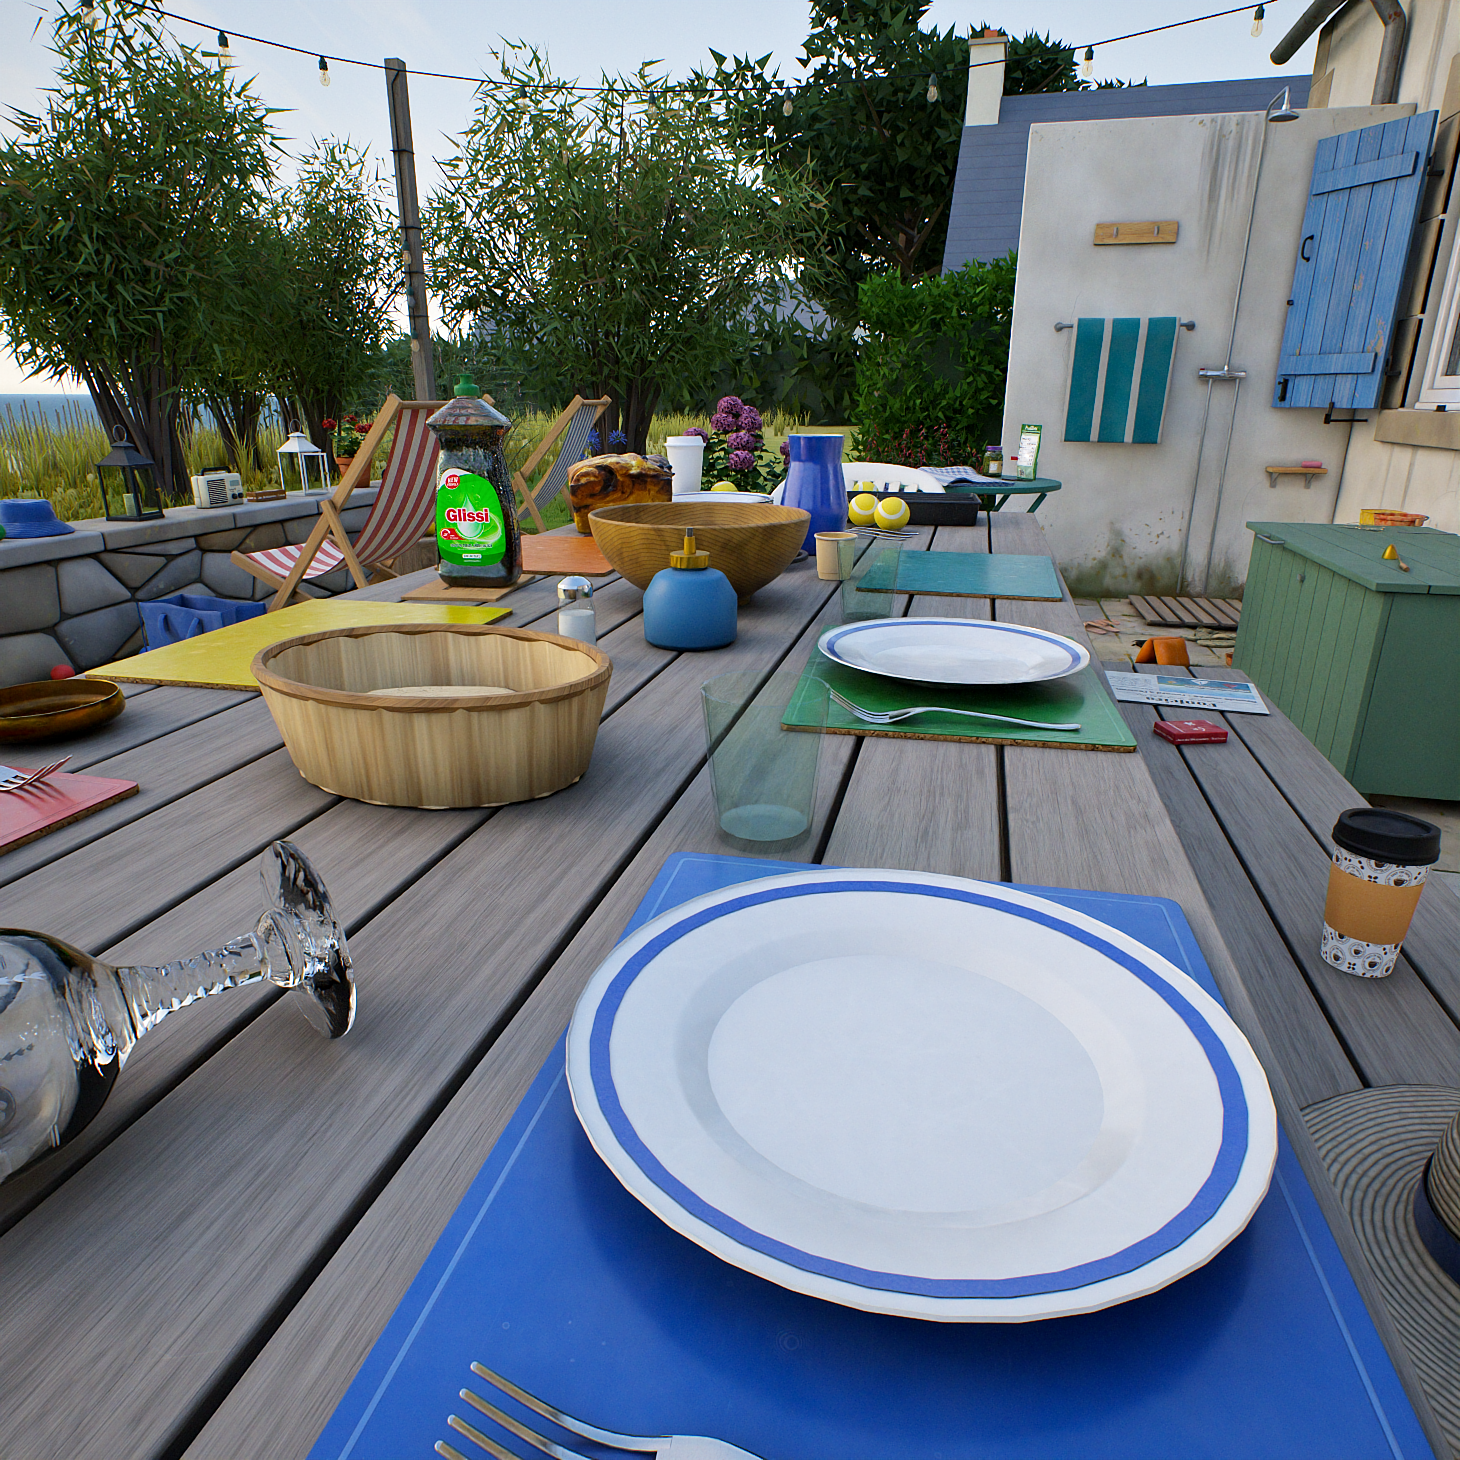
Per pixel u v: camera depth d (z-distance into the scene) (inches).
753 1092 13.91
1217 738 63.33
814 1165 12.60
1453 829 93.35
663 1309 10.81
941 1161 12.67
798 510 49.84
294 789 25.62
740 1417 9.67
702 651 39.69
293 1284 11.47
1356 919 37.23
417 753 23.42
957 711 30.12
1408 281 162.23
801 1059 14.61
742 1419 9.65
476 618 44.22
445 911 19.61
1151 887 20.71
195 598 132.39
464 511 50.50
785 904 18.07
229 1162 13.17
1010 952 16.87
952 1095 13.87
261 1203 12.51
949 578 54.59
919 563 59.47
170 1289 11.30
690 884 20.23
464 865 21.53
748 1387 9.97
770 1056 14.67
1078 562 200.45
